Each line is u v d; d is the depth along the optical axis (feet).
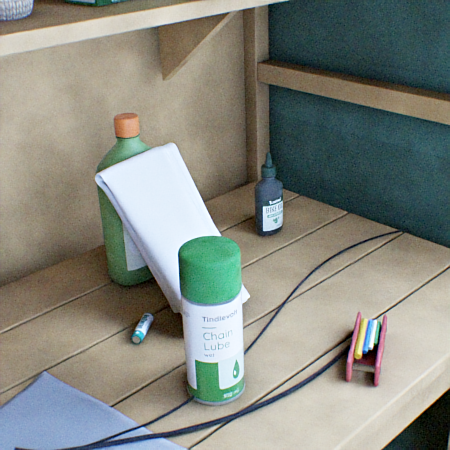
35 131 3.261
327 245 3.499
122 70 3.501
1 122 3.128
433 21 3.238
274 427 2.344
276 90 4.122
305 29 3.810
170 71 3.493
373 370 2.518
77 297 3.142
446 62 3.258
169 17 2.650
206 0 2.753
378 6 3.426
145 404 2.470
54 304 3.086
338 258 3.375
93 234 3.685
